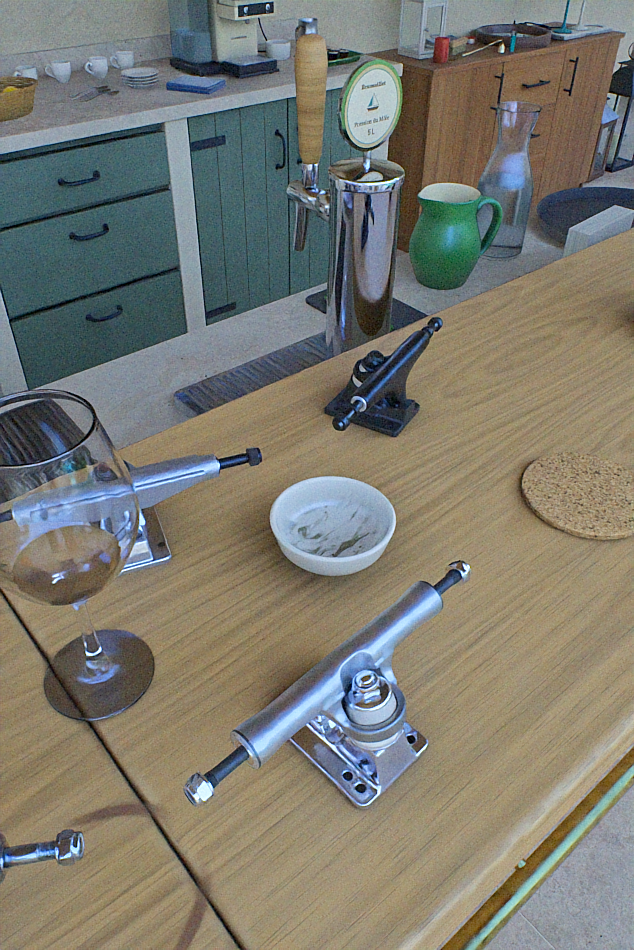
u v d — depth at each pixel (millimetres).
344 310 814
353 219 747
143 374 1060
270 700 446
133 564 524
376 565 531
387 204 741
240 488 595
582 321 814
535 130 3676
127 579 520
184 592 511
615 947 1308
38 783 405
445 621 493
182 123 2275
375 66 687
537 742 426
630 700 448
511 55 3288
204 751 420
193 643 478
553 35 3575
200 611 498
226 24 2442
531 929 1330
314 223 2817
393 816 393
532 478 598
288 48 2690
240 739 353
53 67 2372
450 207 1176
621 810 1497
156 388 1033
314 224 2819
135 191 2287
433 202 1181
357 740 382
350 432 654
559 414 677
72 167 2127
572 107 3775
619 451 636
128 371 1066
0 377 2307
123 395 1019
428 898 362
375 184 721
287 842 382
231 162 2453
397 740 391
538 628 489
